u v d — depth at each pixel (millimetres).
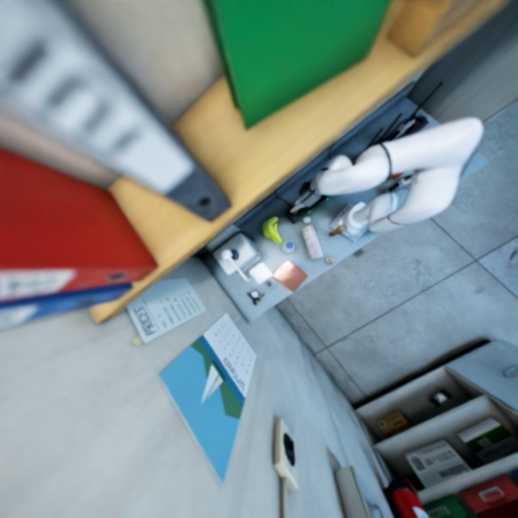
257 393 554
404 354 1474
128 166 114
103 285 226
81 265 174
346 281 1599
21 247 142
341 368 1577
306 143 238
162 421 292
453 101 688
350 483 553
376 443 1282
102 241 218
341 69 225
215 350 523
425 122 694
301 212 780
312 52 192
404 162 309
